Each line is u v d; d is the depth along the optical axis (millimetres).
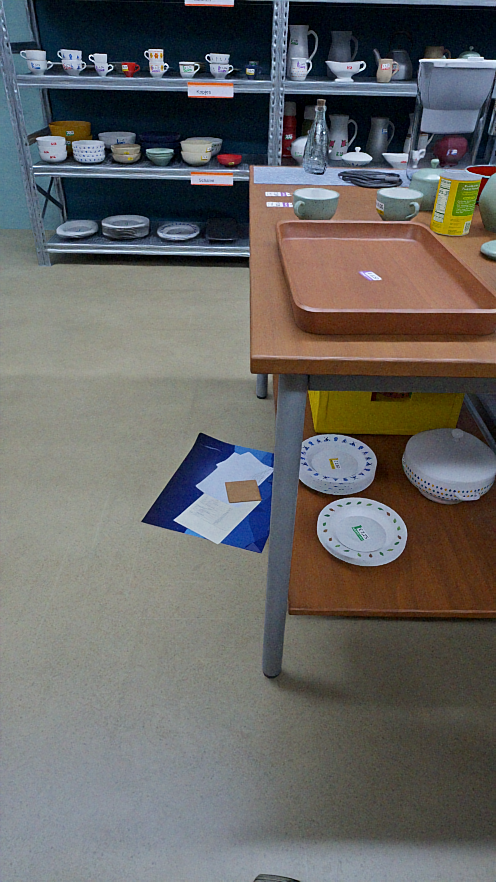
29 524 1504
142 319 2574
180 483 1649
